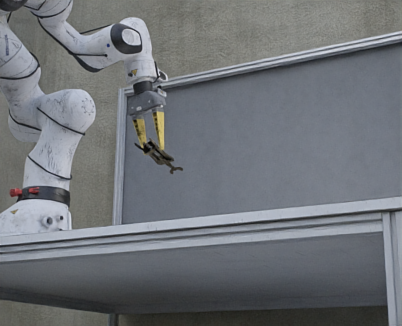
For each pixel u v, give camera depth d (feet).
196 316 9.311
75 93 5.639
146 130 10.077
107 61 6.439
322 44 9.493
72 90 5.675
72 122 5.613
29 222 5.253
